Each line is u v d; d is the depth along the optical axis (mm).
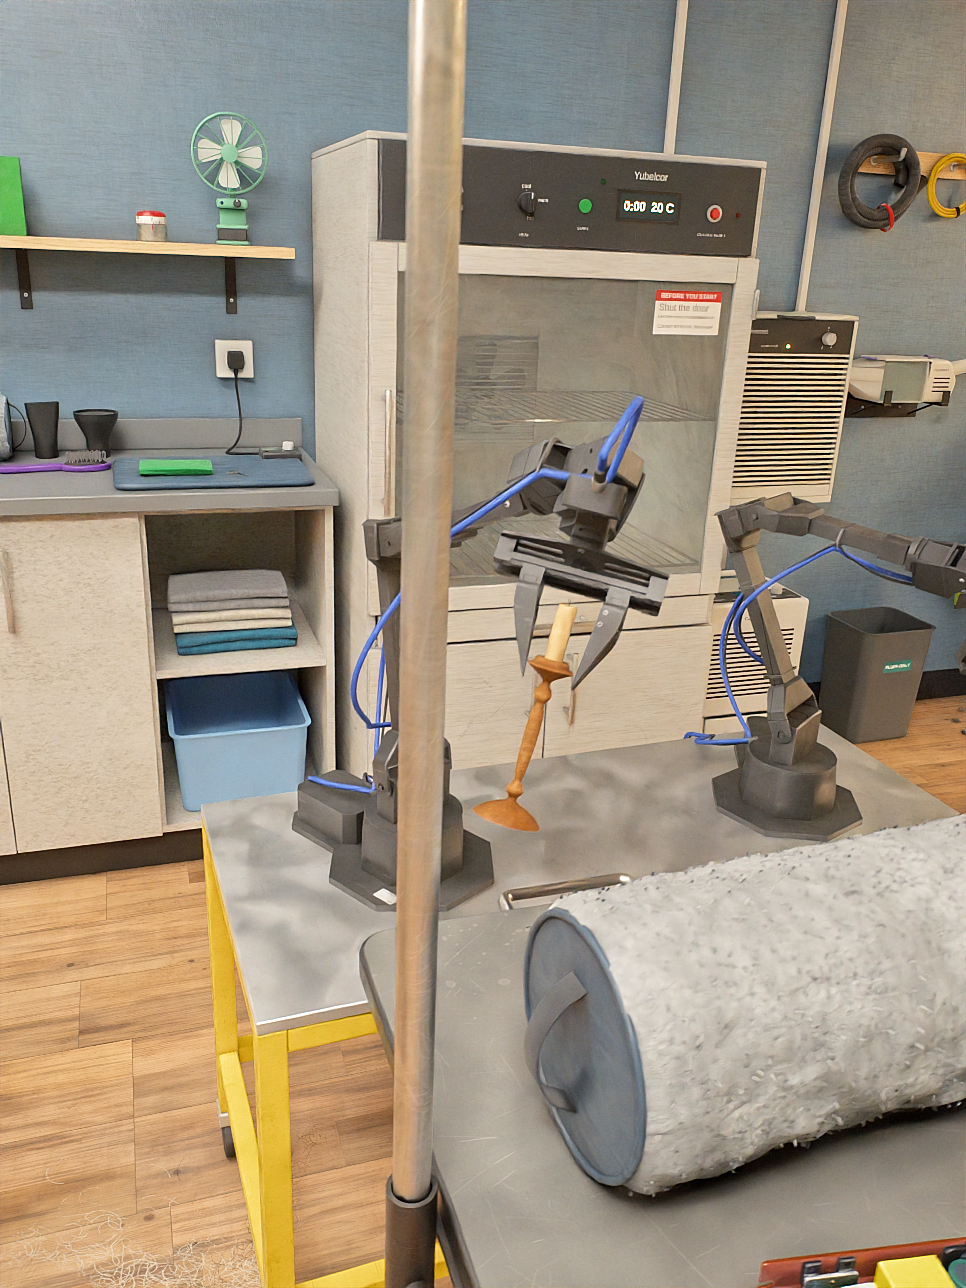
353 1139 1712
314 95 2369
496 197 1972
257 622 2368
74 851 2359
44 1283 1456
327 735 2423
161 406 2493
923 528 3325
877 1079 684
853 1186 730
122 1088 1794
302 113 2374
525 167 1969
